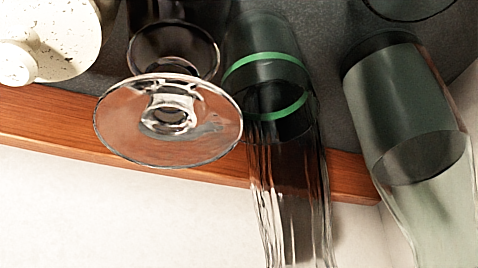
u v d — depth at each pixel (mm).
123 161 347
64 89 362
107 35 226
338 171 452
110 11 214
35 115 330
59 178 342
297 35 324
